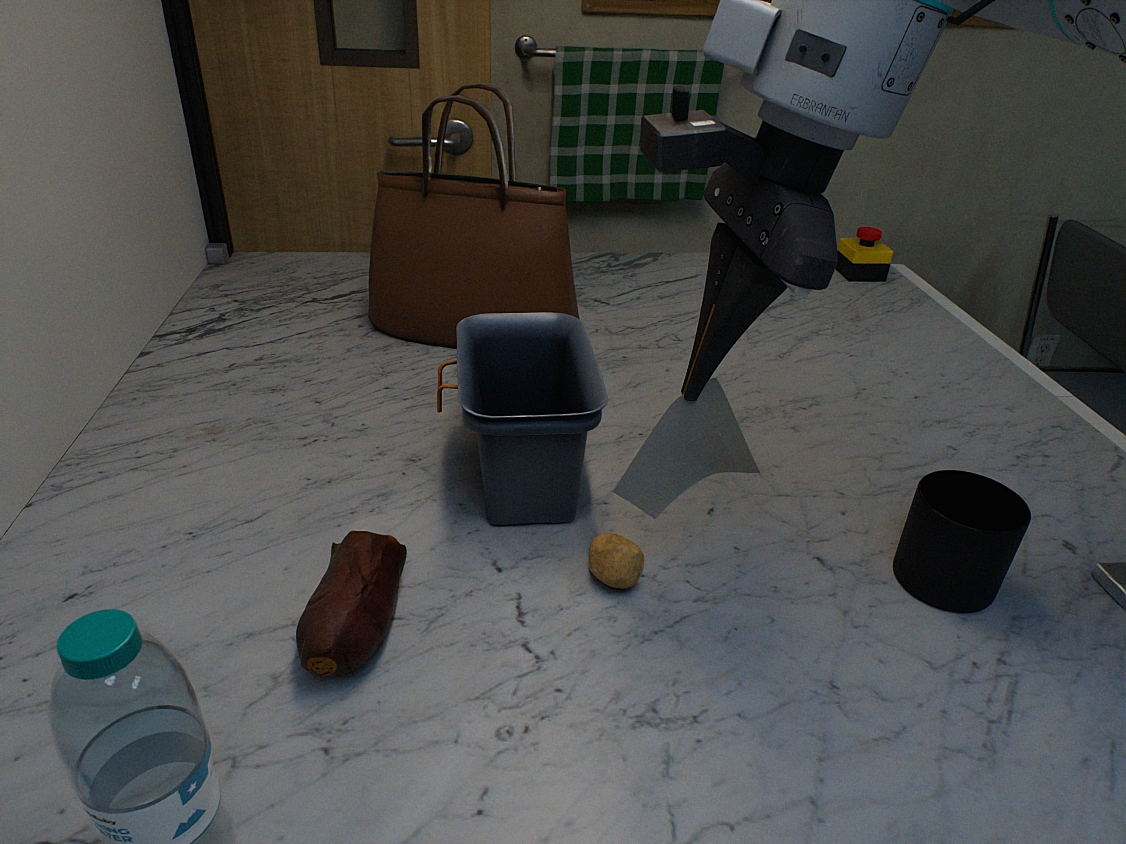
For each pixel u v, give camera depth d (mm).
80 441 871
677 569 731
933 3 429
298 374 1016
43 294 814
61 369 846
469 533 763
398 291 1070
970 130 1794
